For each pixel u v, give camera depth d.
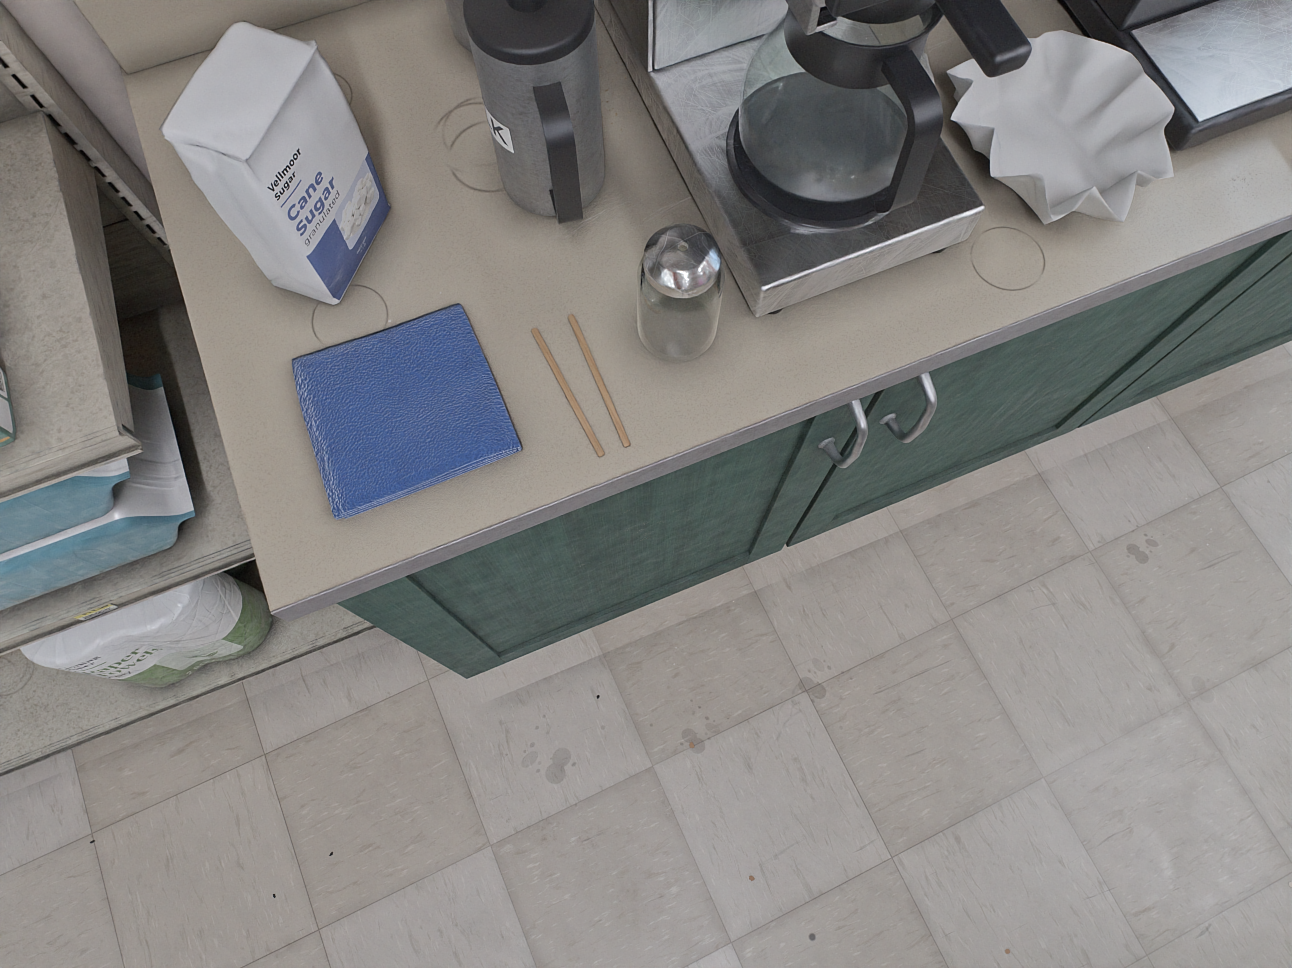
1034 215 0.840
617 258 0.824
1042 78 0.869
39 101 0.868
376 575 0.732
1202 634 1.607
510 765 1.531
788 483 1.123
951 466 1.507
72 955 1.434
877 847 1.489
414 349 0.779
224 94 0.630
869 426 1.029
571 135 0.676
